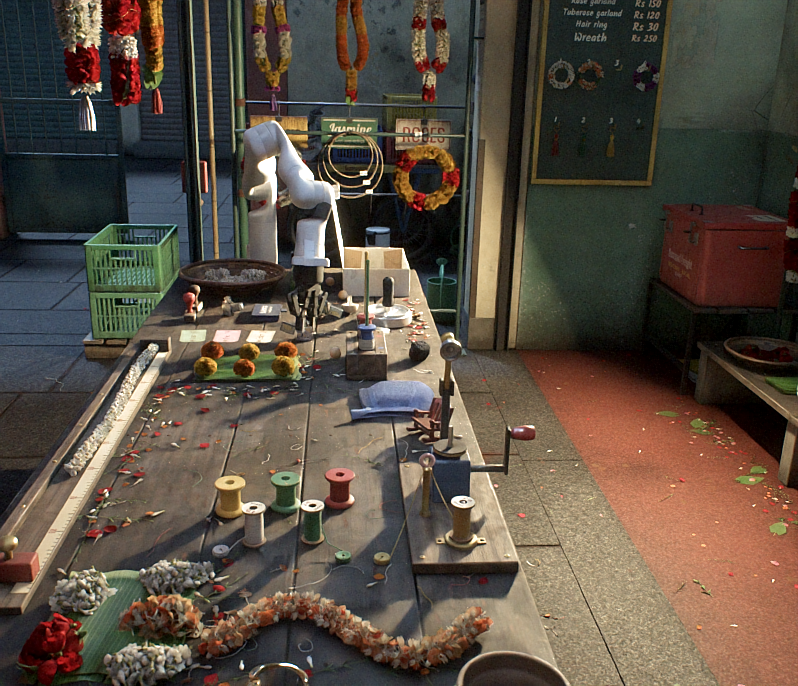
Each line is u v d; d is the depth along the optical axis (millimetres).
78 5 1645
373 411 1693
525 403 3677
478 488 1384
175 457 1502
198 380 1856
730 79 4013
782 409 2994
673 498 2906
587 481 3003
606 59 3932
